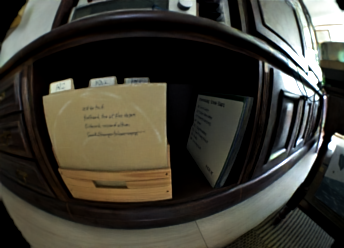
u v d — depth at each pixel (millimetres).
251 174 362
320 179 163
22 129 105
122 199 267
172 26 163
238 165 365
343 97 69
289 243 113
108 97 206
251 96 302
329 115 114
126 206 266
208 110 463
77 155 212
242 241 203
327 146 120
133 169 263
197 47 235
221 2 279
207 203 319
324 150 126
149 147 259
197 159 494
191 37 192
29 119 120
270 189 408
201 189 349
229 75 391
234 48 221
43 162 156
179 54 299
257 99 281
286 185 396
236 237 228
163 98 238
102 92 199
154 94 231
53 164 183
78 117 194
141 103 229
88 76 426
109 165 243
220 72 444
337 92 83
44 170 157
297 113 353
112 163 244
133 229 262
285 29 304
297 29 332
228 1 273
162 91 234
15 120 87
